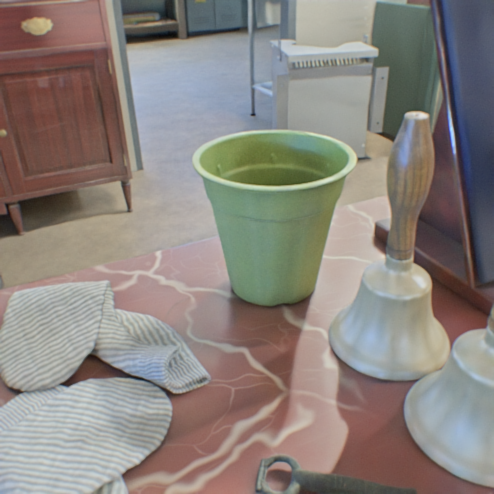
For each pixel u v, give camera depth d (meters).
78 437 0.275
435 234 0.454
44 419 0.288
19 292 0.383
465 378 0.262
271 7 3.444
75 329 0.352
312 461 0.277
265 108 3.814
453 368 0.271
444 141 0.426
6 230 2.258
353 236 0.488
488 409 0.258
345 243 0.477
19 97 1.946
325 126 2.672
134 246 2.098
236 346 0.359
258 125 3.458
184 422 0.303
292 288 0.385
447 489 0.261
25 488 0.240
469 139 0.363
